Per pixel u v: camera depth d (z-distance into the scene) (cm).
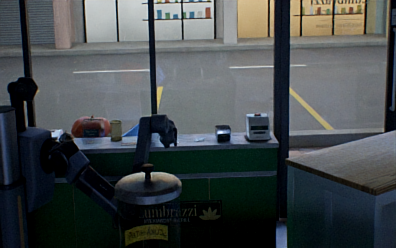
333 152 323.4
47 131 256.0
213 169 308.5
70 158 247.7
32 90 258.8
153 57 463.5
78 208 311.0
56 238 313.9
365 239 274.5
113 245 315.3
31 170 247.4
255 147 304.0
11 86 252.9
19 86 252.0
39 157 250.2
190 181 309.5
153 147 303.0
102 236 314.2
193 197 311.2
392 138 348.9
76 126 337.4
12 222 240.9
